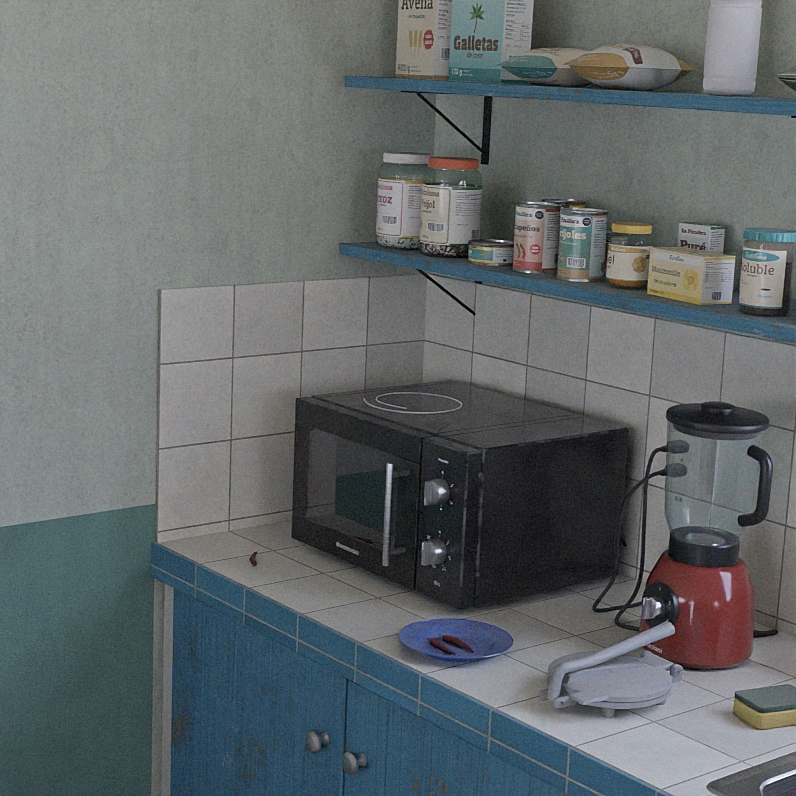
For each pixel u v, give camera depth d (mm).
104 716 2903
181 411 2877
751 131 2538
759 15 2372
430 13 2851
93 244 2719
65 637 2824
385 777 2428
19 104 2593
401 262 2860
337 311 3051
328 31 2933
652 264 2478
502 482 2567
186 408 2883
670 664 2301
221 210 2862
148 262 2790
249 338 2939
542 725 2165
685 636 2375
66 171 2664
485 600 2592
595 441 2683
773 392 2541
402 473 2617
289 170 2935
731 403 2608
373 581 2734
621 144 2753
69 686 2847
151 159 2758
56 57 2617
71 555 2801
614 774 2036
